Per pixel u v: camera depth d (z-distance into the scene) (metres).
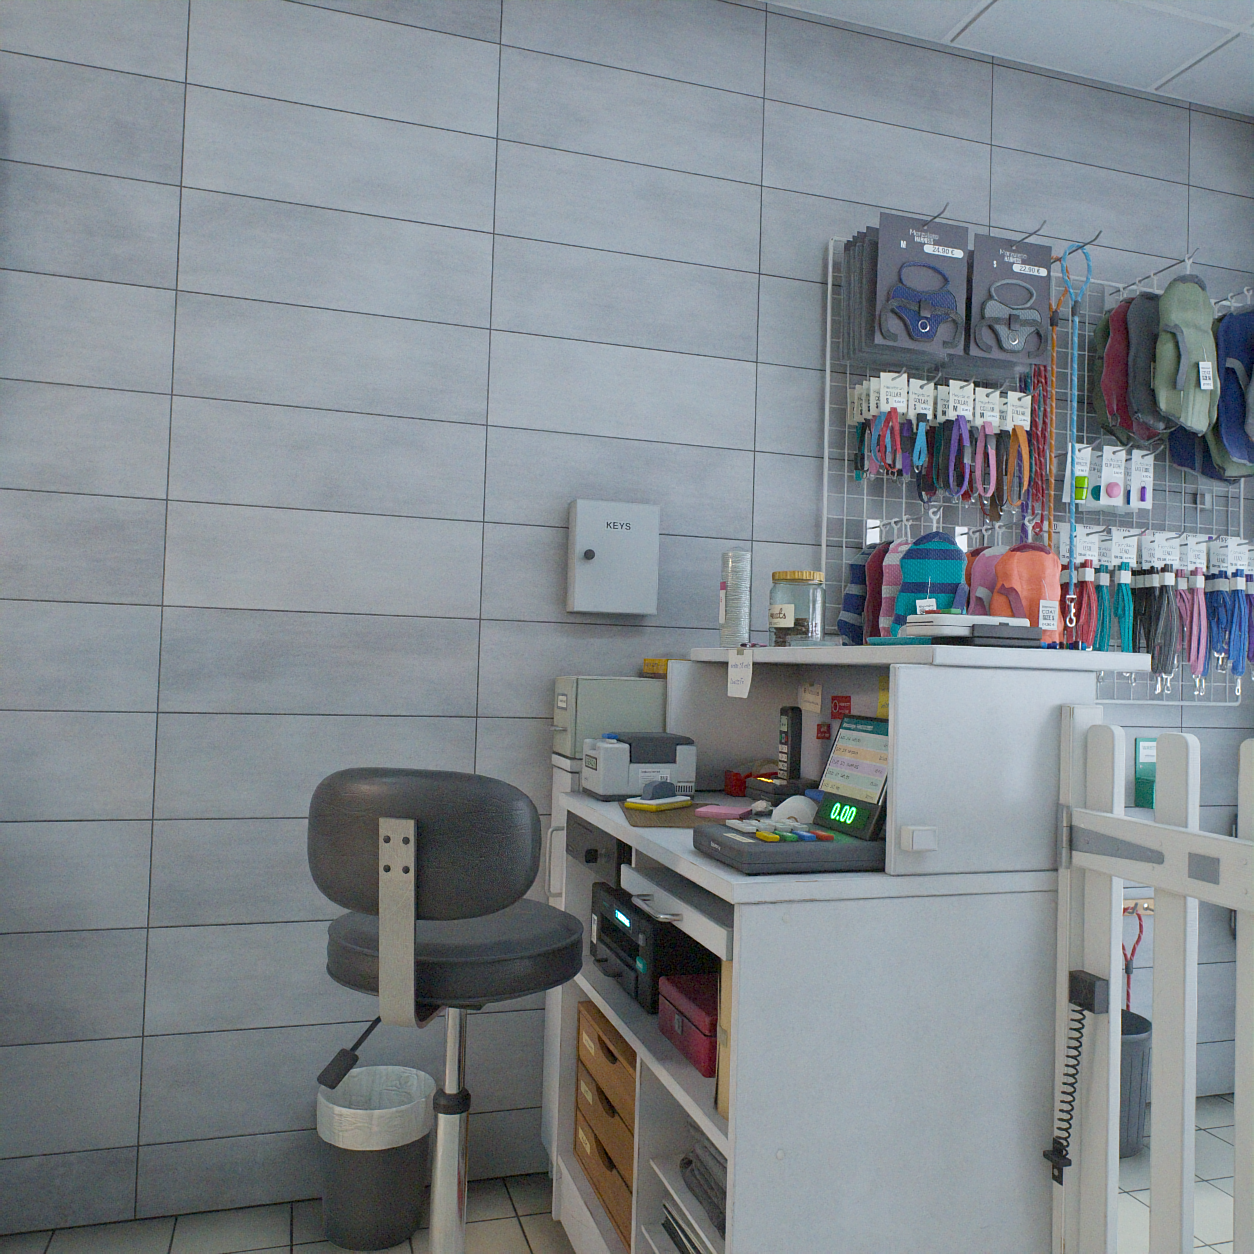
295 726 2.052
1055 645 1.474
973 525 2.519
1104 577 2.489
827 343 2.376
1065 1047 1.337
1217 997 2.705
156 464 1.989
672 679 2.091
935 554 2.146
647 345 2.285
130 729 1.965
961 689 1.327
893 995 1.289
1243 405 2.499
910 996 1.296
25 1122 1.900
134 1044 1.956
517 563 2.189
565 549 2.220
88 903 1.938
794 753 1.974
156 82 2.003
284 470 2.057
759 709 2.145
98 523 1.957
